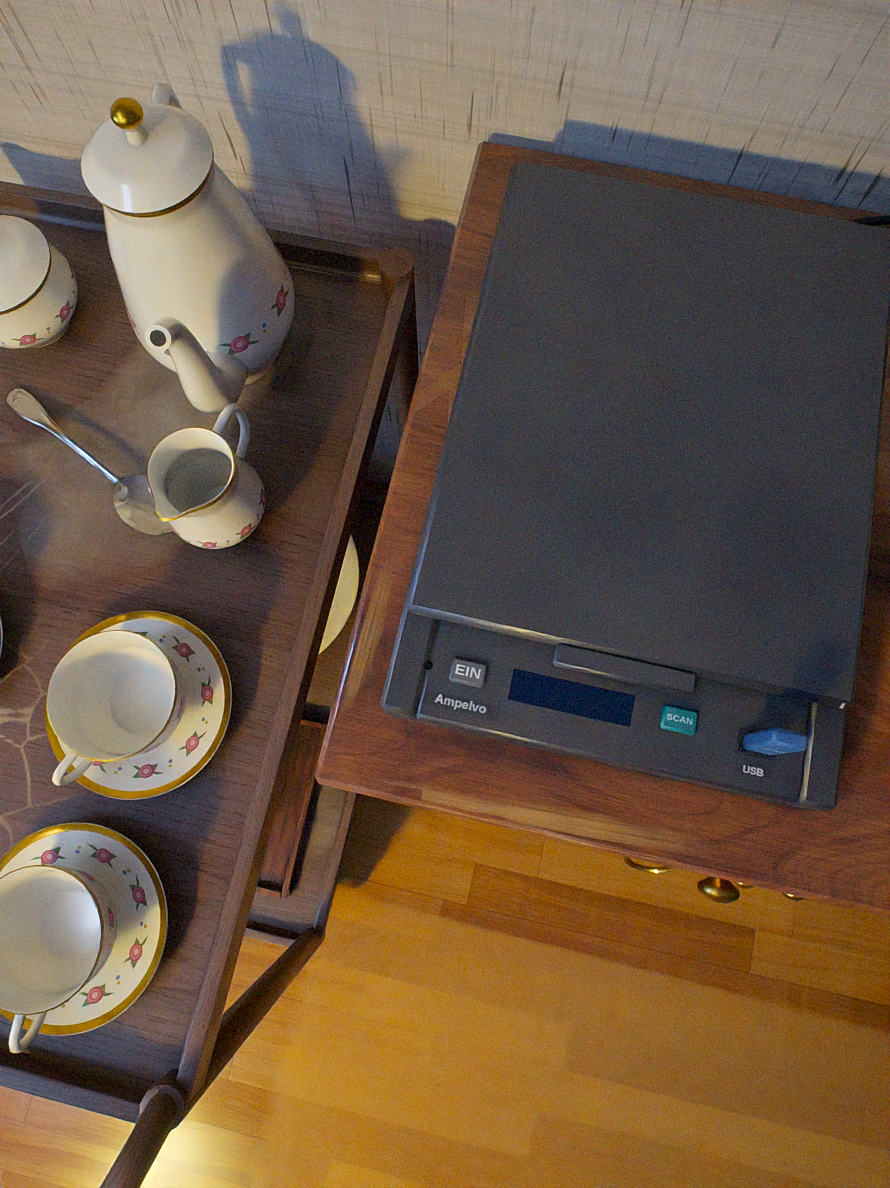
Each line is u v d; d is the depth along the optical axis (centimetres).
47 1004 48.2
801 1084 114.2
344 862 123.2
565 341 47.5
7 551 61.6
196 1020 51.1
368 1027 117.3
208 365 50.9
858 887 44.1
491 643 44.3
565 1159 112.5
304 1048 116.8
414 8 50.2
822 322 47.5
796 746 38.3
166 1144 114.0
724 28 46.8
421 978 118.8
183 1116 49.2
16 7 57.0
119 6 55.0
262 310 55.4
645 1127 113.3
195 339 48.8
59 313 61.8
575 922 120.3
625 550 44.2
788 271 48.4
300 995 118.6
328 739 46.8
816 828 44.9
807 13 44.9
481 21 50.0
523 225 49.5
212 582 60.7
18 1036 47.6
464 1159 112.8
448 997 118.1
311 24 53.0
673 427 45.9
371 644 48.0
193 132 45.4
